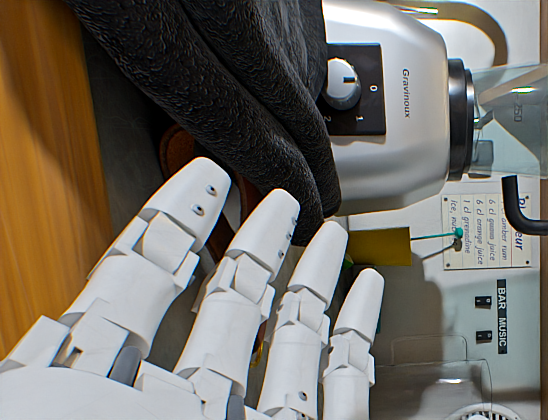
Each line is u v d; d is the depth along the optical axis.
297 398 0.098
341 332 0.137
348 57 0.322
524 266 0.688
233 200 0.227
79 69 0.105
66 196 0.100
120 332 0.070
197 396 0.070
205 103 0.126
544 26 0.612
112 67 0.137
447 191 0.662
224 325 0.092
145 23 0.105
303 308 0.121
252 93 0.156
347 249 0.582
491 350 0.709
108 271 0.077
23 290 0.100
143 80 0.115
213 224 0.102
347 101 0.315
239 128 0.138
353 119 0.332
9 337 0.102
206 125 0.132
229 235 0.196
